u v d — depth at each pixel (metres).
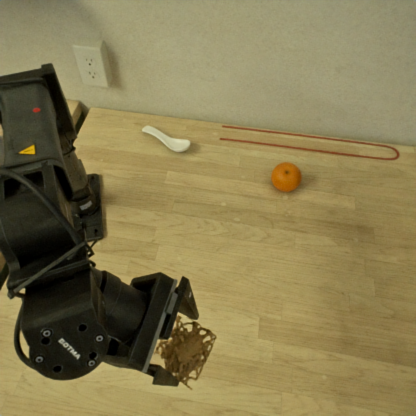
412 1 0.777
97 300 0.341
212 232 0.884
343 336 0.757
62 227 0.342
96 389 0.698
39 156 0.382
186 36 0.913
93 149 1.023
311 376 0.715
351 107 0.998
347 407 0.688
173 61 0.973
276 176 0.914
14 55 1.042
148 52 0.964
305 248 0.864
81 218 0.889
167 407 0.683
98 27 0.932
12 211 0.334
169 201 0.931
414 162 1.010
